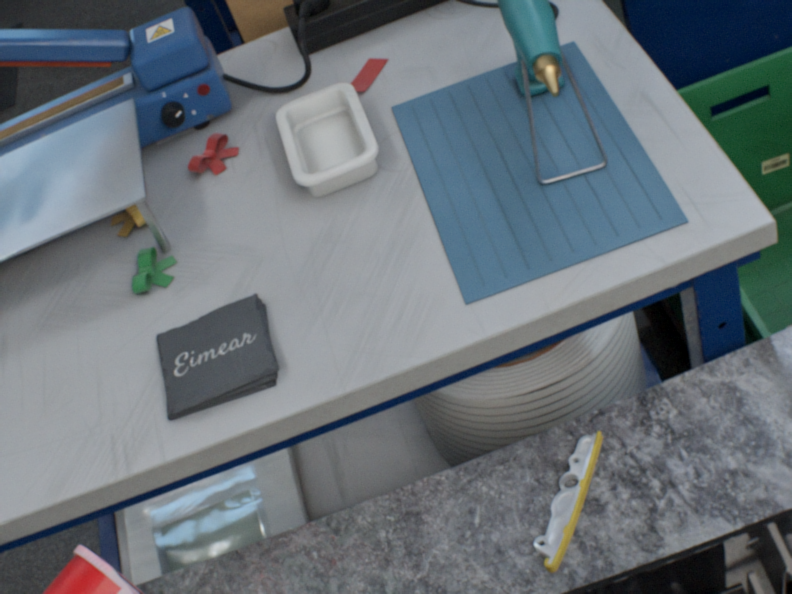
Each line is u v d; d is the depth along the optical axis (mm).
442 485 980
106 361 1066
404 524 965
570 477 942
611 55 1151
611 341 1372
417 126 1160
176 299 1095
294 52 1329
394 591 922
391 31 1299
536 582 888
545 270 974
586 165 1047
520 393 1354
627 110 1086
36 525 975
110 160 1155
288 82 1290
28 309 1156
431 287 1005
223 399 984
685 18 1973
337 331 1003
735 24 2003
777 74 1684
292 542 986
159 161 1261
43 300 1158
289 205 1140
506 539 924
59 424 1028
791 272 1772
